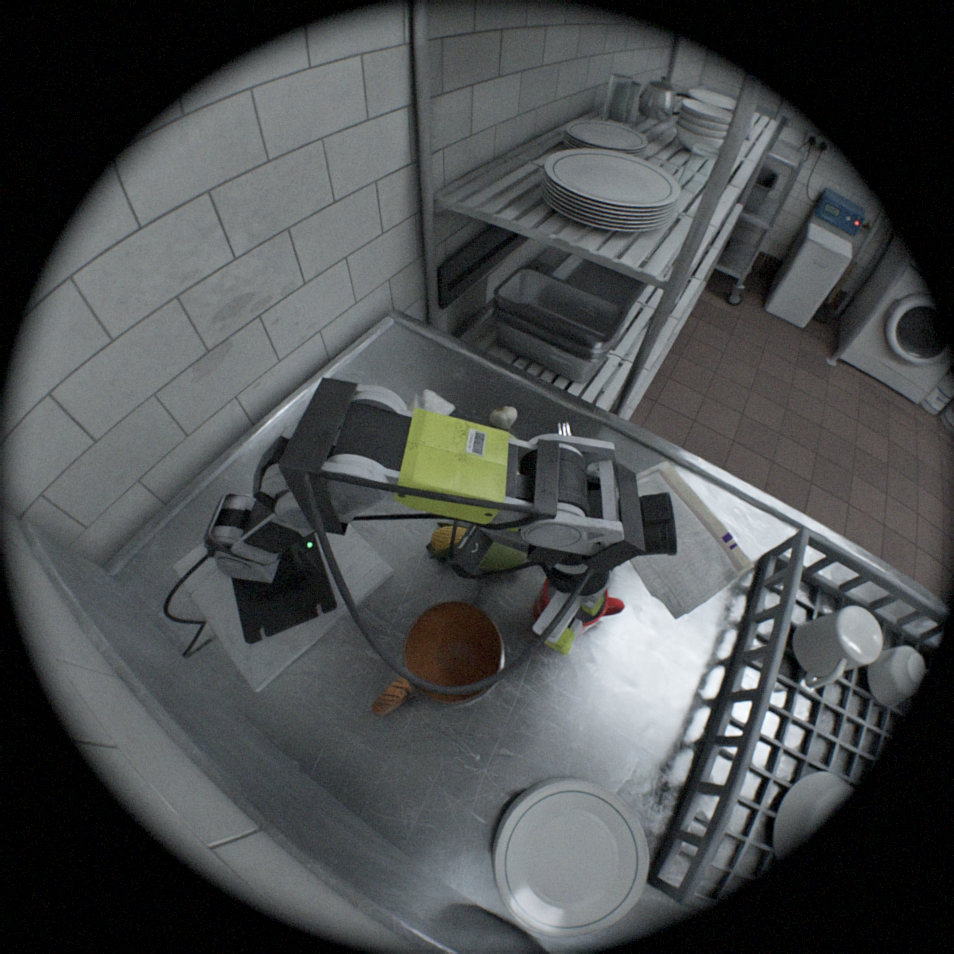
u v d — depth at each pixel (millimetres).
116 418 517
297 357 758
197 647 539
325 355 819
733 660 559
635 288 1321
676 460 729
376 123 624
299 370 779
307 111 517
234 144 463
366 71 549
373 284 832
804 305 2294
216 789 311
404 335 876
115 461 543
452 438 311
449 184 861
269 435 728
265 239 580
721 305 2452
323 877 288
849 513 1714
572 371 1100
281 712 505
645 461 731
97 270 407
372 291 842
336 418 285
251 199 527
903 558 1603
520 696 530
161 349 529
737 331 2326
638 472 719
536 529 308
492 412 747
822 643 504
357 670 538
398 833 444
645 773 485
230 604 561
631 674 548
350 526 631
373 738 497
